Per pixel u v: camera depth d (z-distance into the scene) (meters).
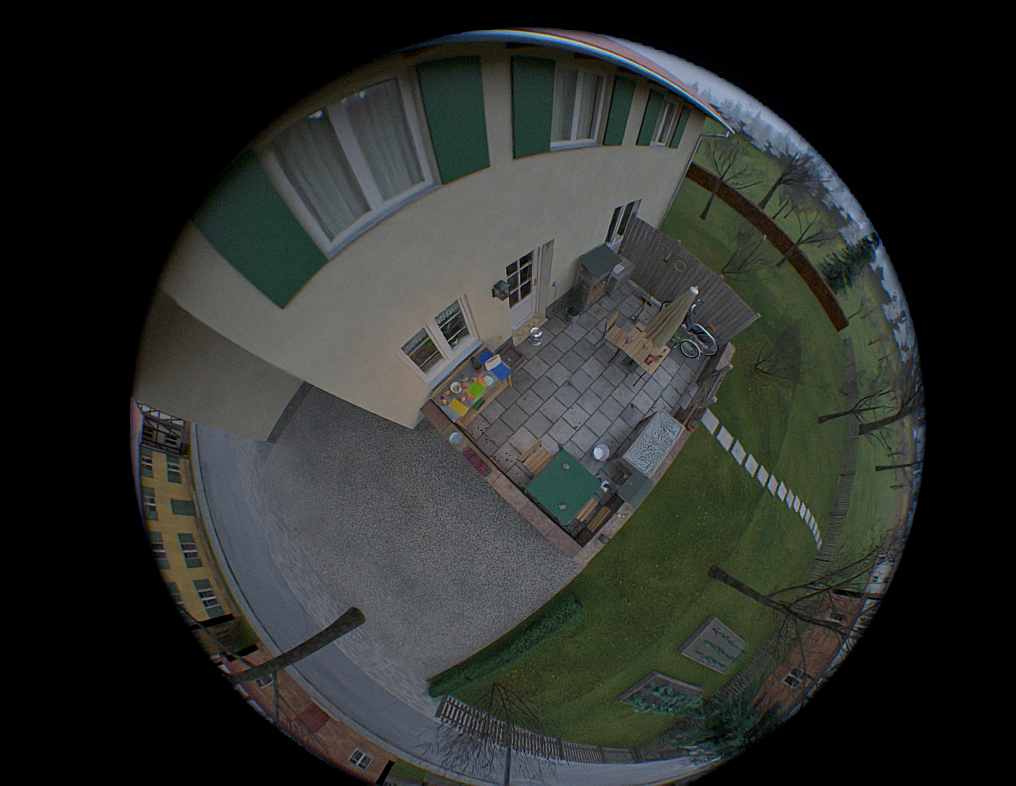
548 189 1.971
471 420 4.304
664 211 4.492
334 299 1.380
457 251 2.010
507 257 2.623
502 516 4.192
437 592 3.850
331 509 4.117
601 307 5.066
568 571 3.980
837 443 4.422
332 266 1.153
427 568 3.953
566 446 4.442
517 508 3.531
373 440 4.443
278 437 4.414
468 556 4.028
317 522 4.032
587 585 3.896
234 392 2.529
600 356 4.808
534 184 1.796
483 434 4.475
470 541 4.089
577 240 3.335
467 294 2.677
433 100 0.429
